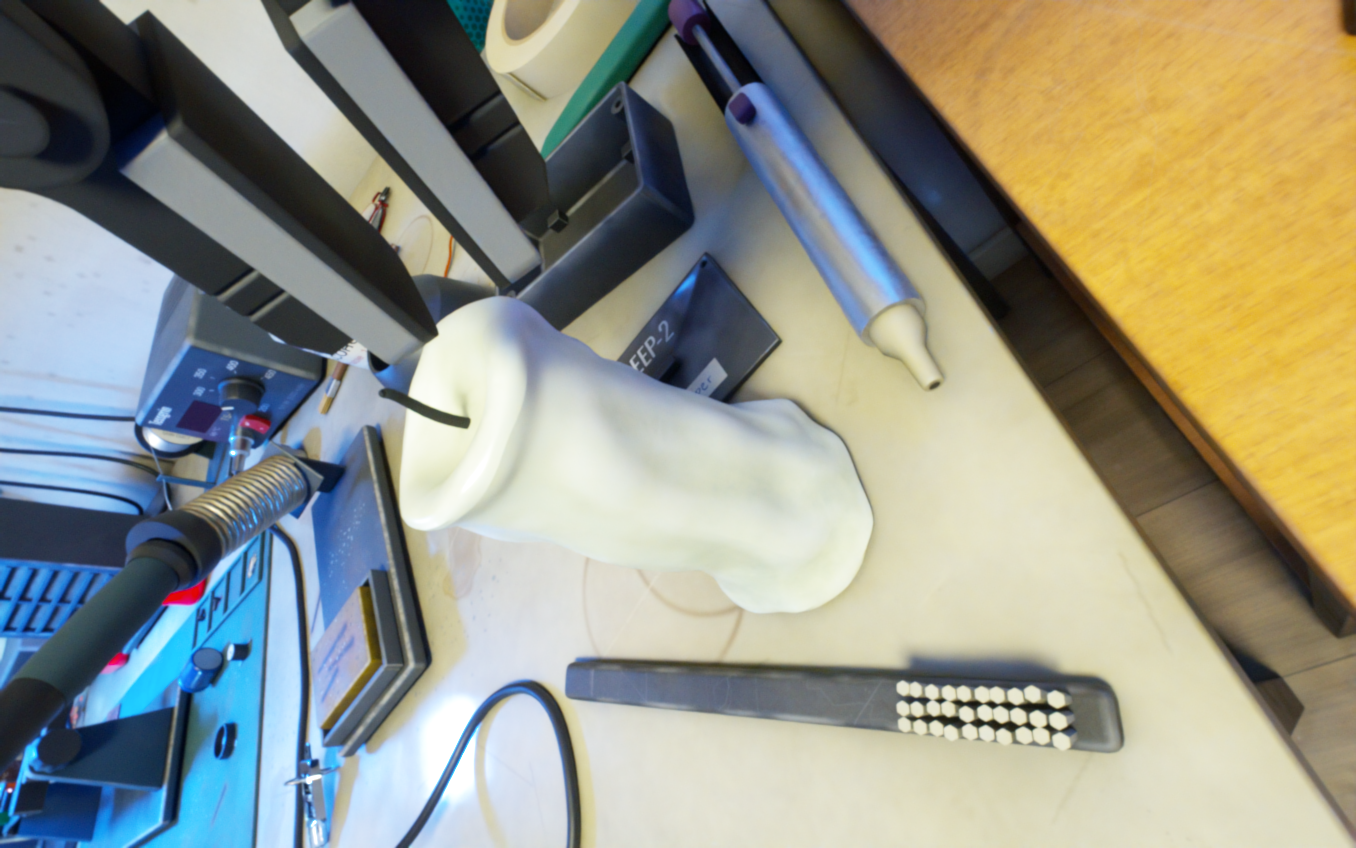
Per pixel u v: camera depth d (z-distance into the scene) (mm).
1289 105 125
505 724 268
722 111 248
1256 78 129
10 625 640
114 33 58
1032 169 155
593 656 243
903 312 175
